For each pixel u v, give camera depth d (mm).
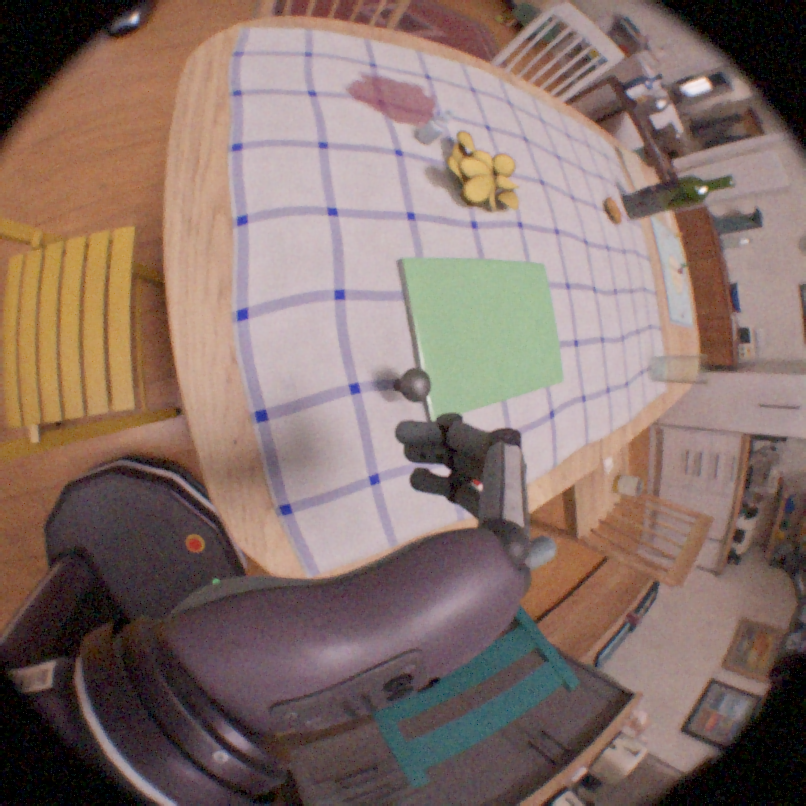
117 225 674
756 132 1245
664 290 678
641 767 562
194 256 231
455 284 338
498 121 381
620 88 763
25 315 302
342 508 304
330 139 274
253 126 235
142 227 718
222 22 631
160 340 790
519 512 95
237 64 209
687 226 1531
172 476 684
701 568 1727
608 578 1739
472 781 626
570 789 630
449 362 339
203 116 209
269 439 272
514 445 129
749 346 1464
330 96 266
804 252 863
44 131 396
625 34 1128
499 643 585
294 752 809
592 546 940
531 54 1571
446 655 68
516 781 577
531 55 1569
